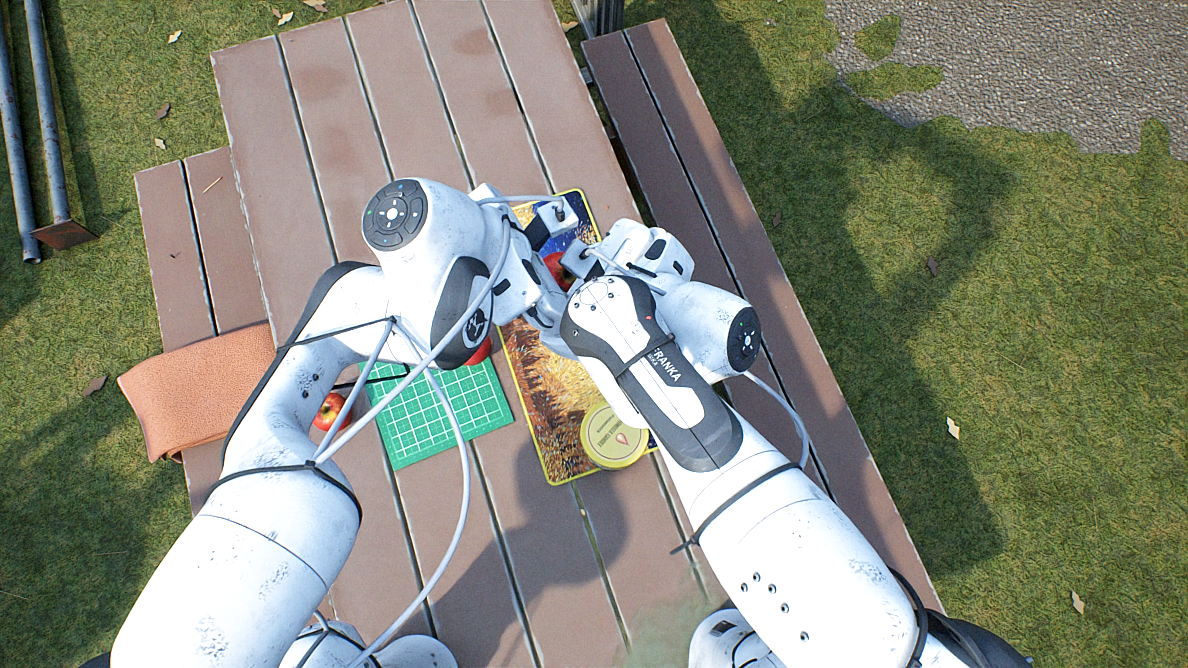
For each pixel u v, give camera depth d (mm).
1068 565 1860
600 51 1841
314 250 1338
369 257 1334
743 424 572
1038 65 2347
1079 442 1960
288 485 508
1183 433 1967
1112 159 2237
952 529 1888
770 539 509
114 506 1908
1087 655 1792
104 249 2143
